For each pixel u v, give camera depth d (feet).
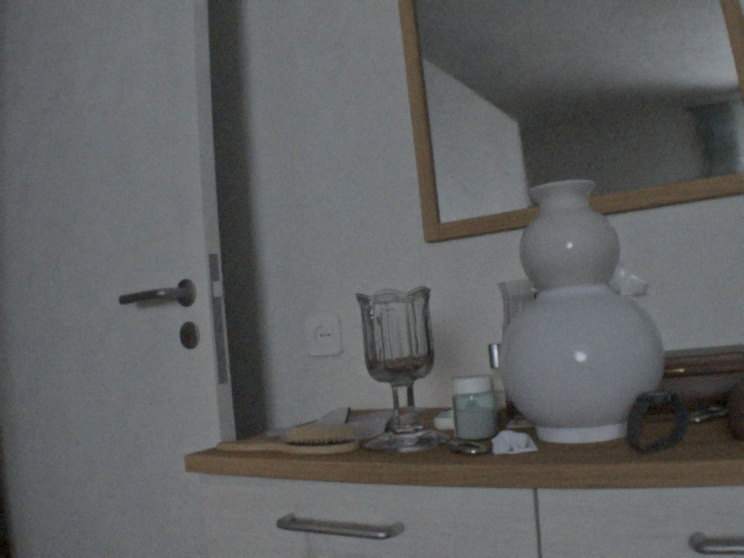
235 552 2.889
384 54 4.178
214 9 4.984
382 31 4.188
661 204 3.242
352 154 4.290
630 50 3.343
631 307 2.408
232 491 2.898
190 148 3.947
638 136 3.327
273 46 4.658
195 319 3.897
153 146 4.144
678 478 1.902
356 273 4.259
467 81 3.836
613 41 3.390
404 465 2.395
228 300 4.825
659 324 3.299
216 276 3.914
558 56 3.551
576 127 3.500
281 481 2.753
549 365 2.338
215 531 2.953
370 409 4.158
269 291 4.626
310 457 2.692
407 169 4.080
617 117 3.384
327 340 4.362
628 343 2.292
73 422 4.629
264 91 4.689
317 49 4.454
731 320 3.110
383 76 4.179
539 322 2.427
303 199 4.487
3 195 5.277
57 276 4.753
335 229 4.348
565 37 3.530
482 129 3.785
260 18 4.731
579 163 3.492
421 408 3.900
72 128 4.688
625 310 2.376
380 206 4.175
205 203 3.908
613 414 2.326
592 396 2.290
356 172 4.272
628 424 2.117
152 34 4.194
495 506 2.264
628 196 3.324
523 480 2.161
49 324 4.812
